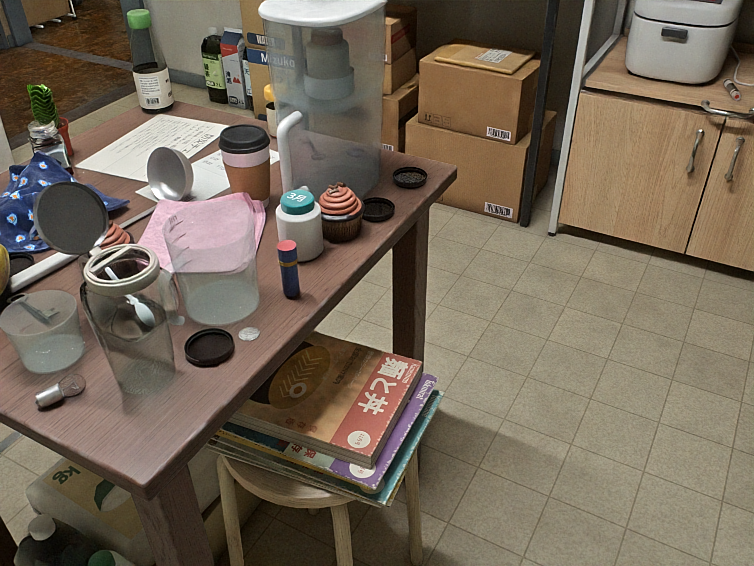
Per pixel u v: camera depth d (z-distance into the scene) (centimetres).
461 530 135.2
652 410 158.8
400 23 217.7
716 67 178.0
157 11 307.1
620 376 167.6
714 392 163.0
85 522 114.7
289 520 137.6
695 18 170.3
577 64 184.4
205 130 116.0
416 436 95.2
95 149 111.4
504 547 132.1
